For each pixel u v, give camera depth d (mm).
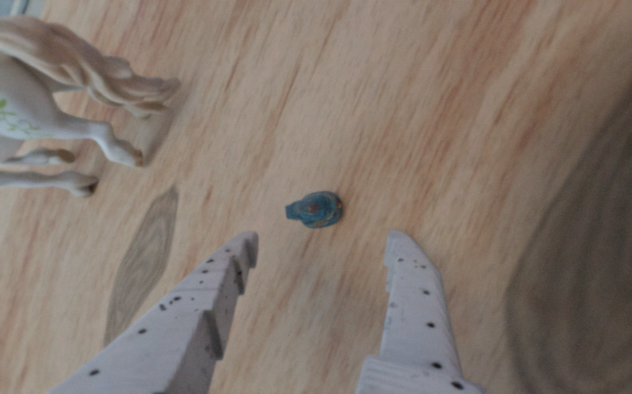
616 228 98
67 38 108
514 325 105
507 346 106
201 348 67
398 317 68
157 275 159
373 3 131
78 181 167
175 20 168
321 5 139
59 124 123
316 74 138
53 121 121
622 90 100
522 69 110
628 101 100
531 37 110
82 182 169
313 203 118
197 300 73
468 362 109
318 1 140
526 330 104
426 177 119
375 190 125
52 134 125
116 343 62
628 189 98
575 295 100
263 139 144
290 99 141
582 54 105
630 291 96
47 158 173
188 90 162
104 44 186
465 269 112
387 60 127
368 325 122
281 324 134
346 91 132
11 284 199
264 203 142
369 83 129
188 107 161
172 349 60
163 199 162
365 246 125
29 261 195
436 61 121
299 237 134
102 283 172
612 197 99
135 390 52
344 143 131
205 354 70
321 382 126
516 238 107
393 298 74
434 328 66
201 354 67
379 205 124
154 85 135
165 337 63
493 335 107
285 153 140
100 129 133
